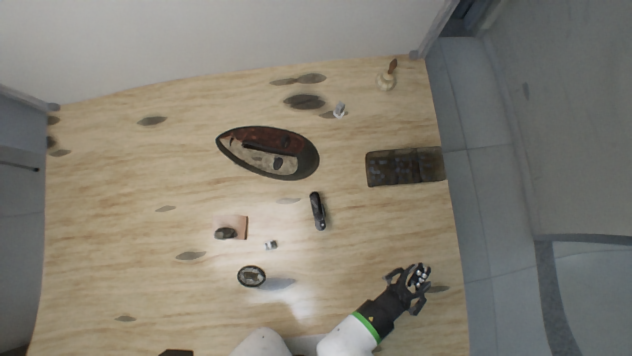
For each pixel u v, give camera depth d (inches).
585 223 56.43
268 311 44.02
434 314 44.02
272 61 47.39
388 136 47.47
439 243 45.36
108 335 43.20
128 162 46.81
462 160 76.79
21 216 74.47
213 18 35.70
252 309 44.05
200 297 44.22
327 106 48.07
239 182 46.45
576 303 72.00
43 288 44.09
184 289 44.36
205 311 43.97
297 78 48.66
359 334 30.17
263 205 46.00
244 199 46.11
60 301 43.82
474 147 77.25
